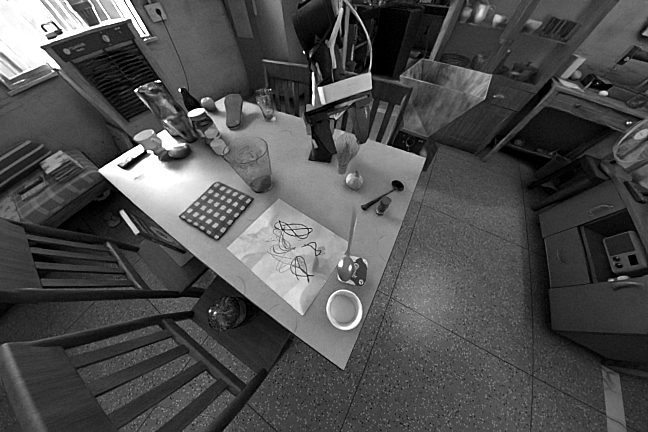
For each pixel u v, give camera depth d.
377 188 0.530
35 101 1.002
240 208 0.489
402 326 0.940
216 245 0.433
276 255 0.416
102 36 0.896
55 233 0.482
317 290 0.372
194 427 0.717
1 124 0.907
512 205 1.385
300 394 0.790
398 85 0.675
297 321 0.340
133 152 0.661
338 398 0.780
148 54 1.128
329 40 0.243
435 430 0.706
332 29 0.245
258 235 0.446
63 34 0.899
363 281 0.334
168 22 1.426
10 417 0.671
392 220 0.467
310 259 0.410
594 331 0.677
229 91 2.258
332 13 0.227
